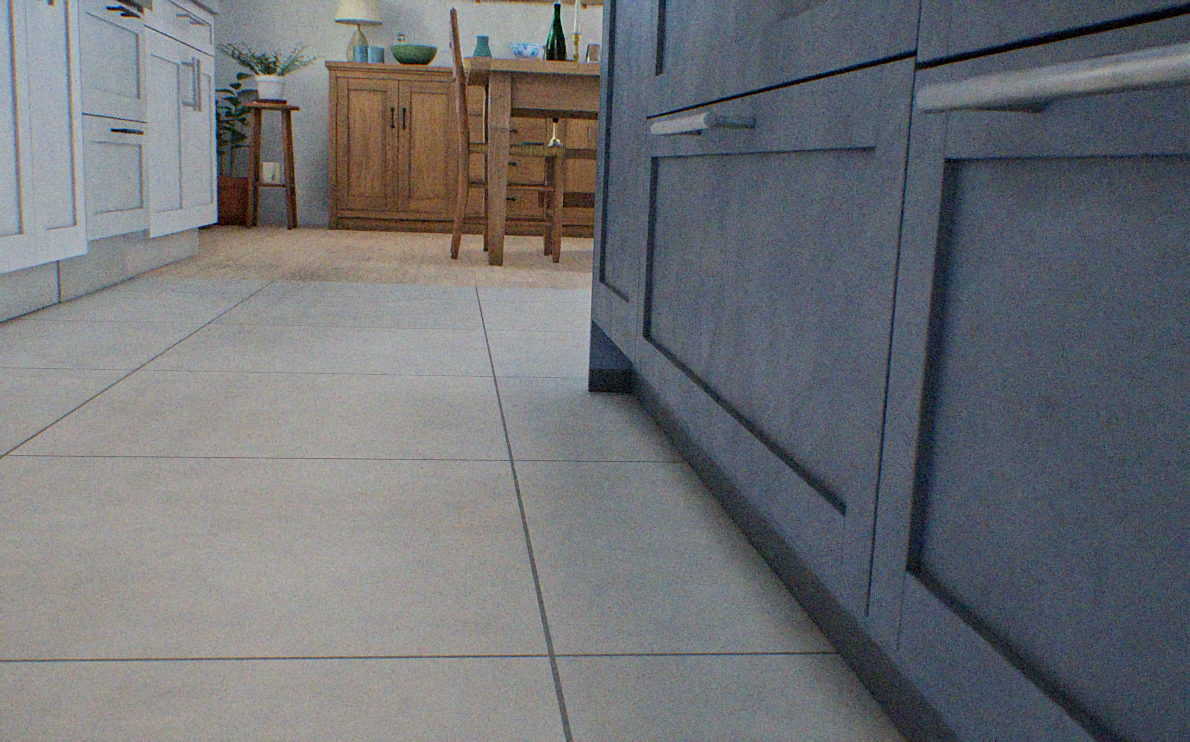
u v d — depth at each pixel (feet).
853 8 2.262
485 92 16.270
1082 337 1.473
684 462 4.898
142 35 10.717
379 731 2.475
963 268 1.817
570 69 13.864
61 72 8.597
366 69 20.124
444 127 20.487
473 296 10.876
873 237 2.132
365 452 4.856
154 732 2.434
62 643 2.856
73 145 8.831
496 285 11.979
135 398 5.751
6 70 7.537
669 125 3.361
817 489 2.454
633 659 2.893
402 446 4.984
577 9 15.152
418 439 5.122
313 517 3.943
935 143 1.866
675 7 4.218
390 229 20.734
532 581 3.412
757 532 3.760
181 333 7.913
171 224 11.968
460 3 21.621
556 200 14.943
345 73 20.123
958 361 1.829
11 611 3.041
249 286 10.983
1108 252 1.418
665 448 5.135
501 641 2.971
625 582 3.434
